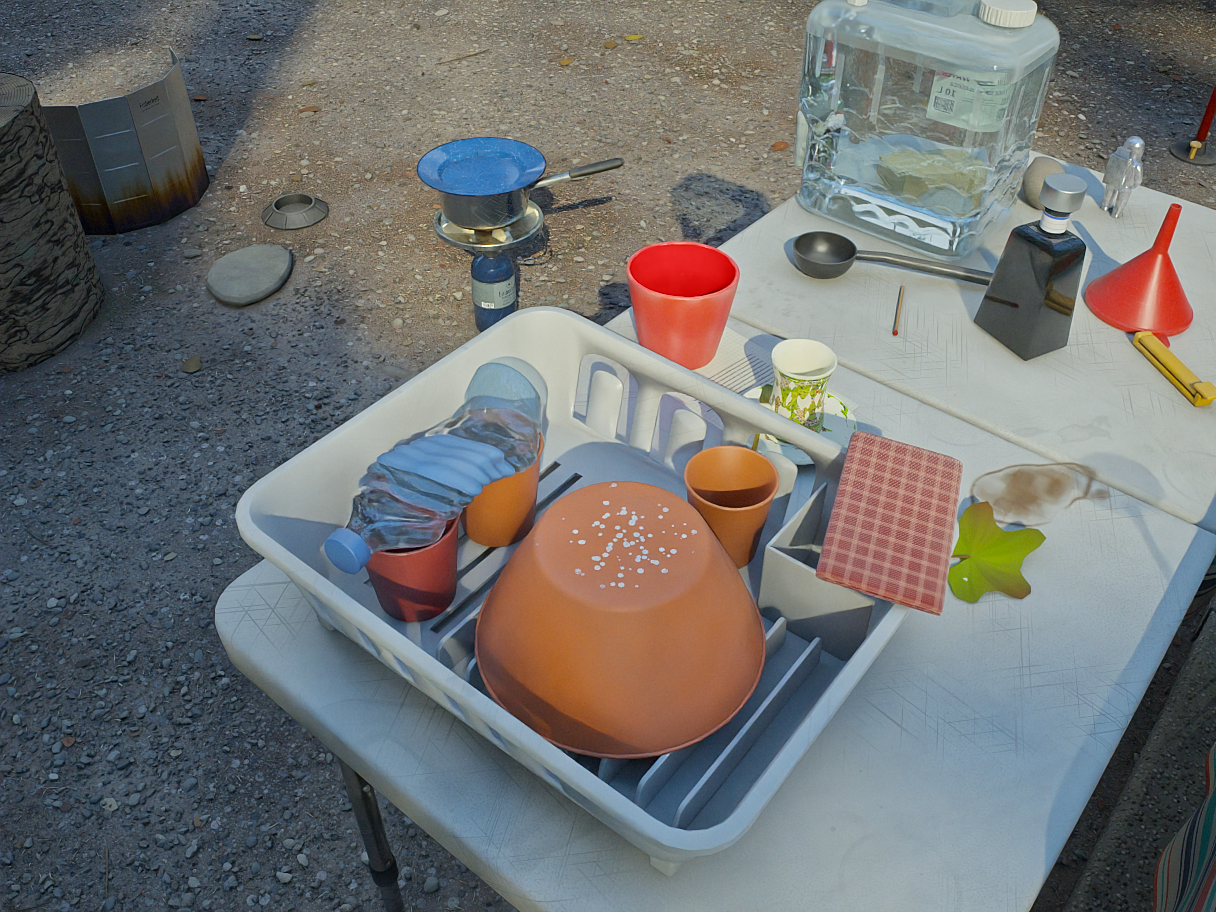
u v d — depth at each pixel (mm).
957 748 729
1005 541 868
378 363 2346
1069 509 908
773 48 3791
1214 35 3996
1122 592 837
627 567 654
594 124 3282
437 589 765
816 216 1288
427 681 695
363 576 818
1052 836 678
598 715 651
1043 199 987
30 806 1526
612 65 3638
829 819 688
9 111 2117
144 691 1683
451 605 797
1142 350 1078
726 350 1077
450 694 631
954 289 1168
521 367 925
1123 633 805
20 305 2241
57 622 1784
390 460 749
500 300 2359
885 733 738
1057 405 1015
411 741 731
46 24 3985
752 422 830
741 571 825
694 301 976
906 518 729
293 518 773
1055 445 971
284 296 2545
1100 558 864
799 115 1312
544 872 660
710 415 999
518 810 692
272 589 834
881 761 721
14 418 2196
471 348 872
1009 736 736
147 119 2644
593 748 661
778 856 669
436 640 772
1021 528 890
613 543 669
